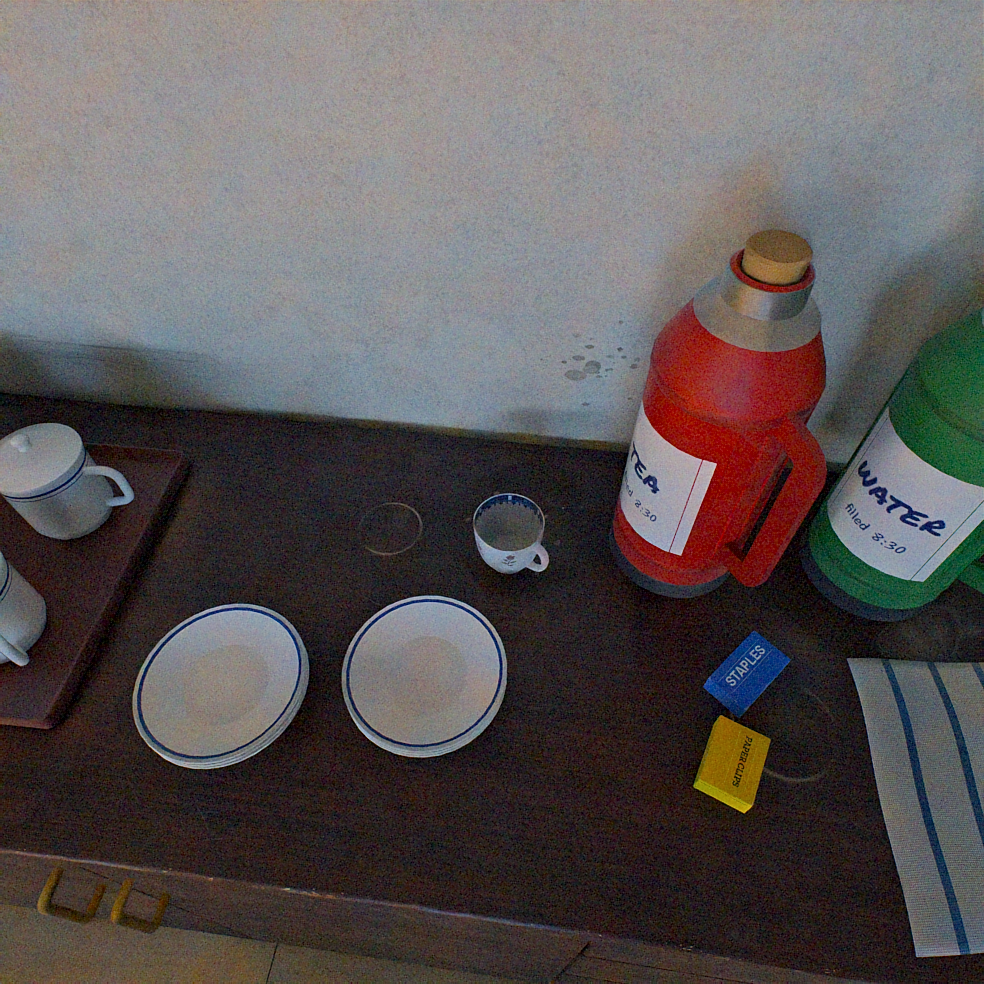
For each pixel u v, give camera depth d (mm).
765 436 488
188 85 547
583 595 671
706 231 585
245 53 523
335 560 696
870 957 493
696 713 599
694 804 553
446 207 598
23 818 549
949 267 584
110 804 555
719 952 494
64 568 687
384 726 567
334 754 578
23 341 795
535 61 501
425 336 712
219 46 522
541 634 645
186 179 610
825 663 628
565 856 530
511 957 833
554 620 654
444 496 746
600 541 710
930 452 506
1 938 1222
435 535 714
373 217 614
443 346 720
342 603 665
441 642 622
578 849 533
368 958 1199
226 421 816
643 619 655
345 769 570
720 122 517
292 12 497
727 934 500
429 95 528
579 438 802
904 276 595
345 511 734
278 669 602
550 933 514
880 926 504
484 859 529
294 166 587
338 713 599
